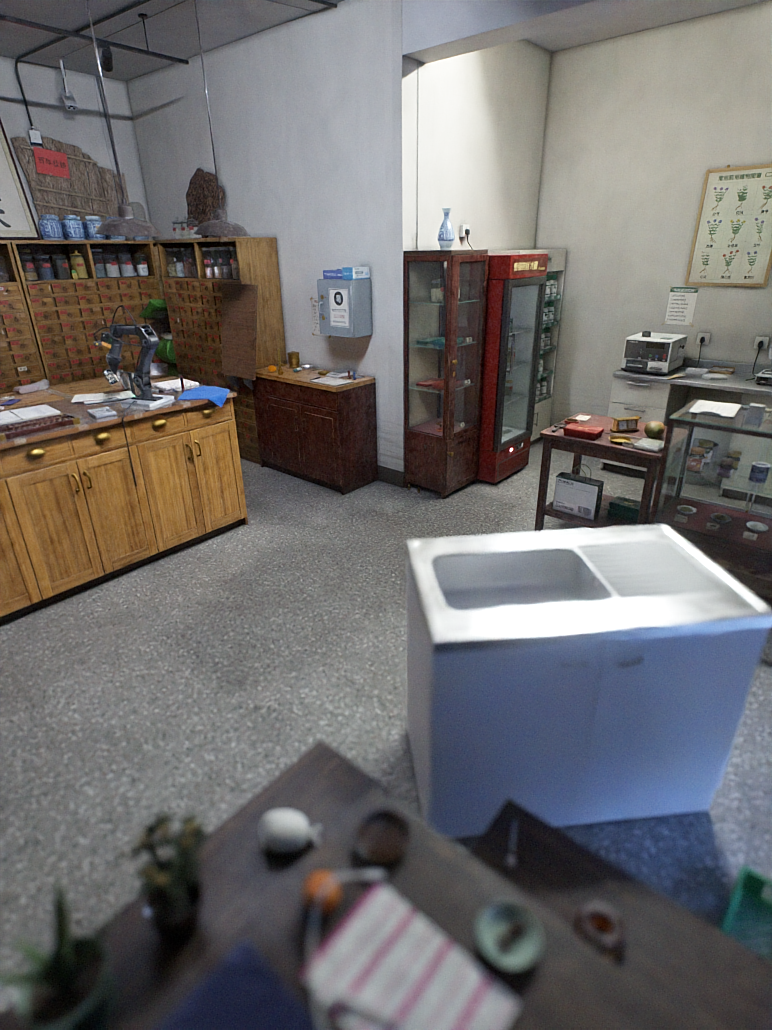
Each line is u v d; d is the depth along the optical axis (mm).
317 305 4730
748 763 2201
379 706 2495
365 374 4630
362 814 1224
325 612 3145
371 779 1623
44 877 1842
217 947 998
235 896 1338
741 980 1176
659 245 4711
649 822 1982
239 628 3024
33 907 1760
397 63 3610
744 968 1196
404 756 2249
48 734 2383
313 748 1726
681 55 4238
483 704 1688
